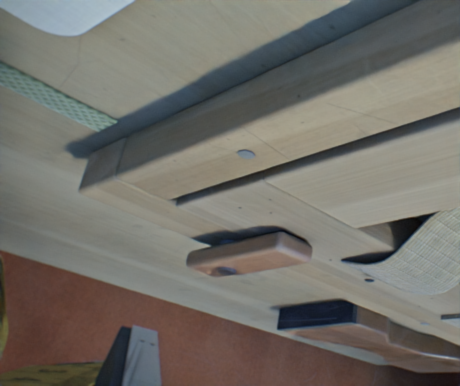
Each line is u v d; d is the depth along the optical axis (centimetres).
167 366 51.7
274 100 17.3
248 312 49.8
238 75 19.0
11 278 43.9
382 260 27.1
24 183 29.1
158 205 24.3
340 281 31.5
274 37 17.1
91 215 32.2
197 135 19.5
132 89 20.4
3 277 10.2
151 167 21.1
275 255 24.6
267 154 19.3
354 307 42.0
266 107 17.5
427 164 18.3
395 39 14.9
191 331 54.4
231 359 57.0
